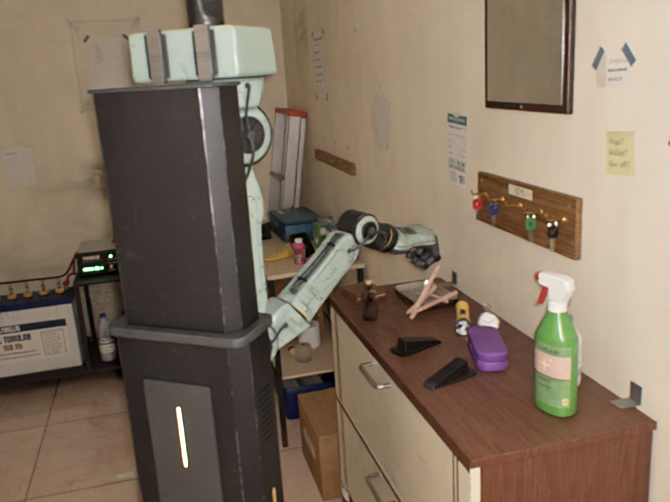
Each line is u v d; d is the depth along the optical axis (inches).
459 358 54.76
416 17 78.60
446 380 52.99
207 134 39.68
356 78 103.72
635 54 44.51
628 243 47.49
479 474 43.70
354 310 70.51
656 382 46.45
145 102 40.47
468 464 43.17
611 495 46.88
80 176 149.79
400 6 82.93
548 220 53.40
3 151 144.66
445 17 71.22
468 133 69.36
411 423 53.82
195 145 40.00
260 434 44.68
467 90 68.40
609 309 50.47
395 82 87.78
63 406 133.58
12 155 145.29
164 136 40.61
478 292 71.67
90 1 142.29
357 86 103.73
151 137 40.96
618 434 45.36
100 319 158.17
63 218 150.92
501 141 63.01
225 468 44.82
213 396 43.61
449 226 76.83
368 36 95.88
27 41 141.03
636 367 48.30
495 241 66.57
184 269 42.61
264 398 45.00
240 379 43.02
